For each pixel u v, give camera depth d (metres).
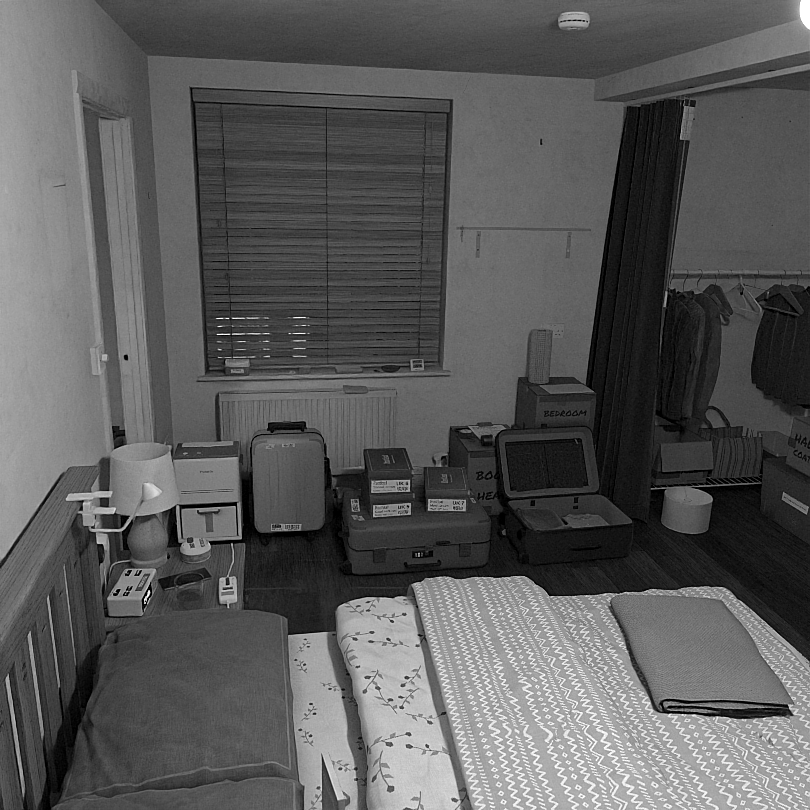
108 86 2.738
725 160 4.389
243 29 2.982
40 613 1.574
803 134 4.432
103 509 1.808
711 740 1.679
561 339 4.518
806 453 3.984
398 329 4.402
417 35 3.012
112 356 4.070
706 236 4.501
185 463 3.629
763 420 4.939
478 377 4.490
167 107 3.778
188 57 3.728
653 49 3.185
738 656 1.896
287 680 1.758
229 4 2.554
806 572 3.687
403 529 3.492
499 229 4.260
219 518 3.740
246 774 1.485
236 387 4.241
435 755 1.572
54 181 1.997
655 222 3.743
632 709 1.799
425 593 2.115
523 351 4.496
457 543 3.563
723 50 2.973
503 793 1.425
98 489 2.398
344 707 1.830
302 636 2.106
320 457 3.708
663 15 2.550
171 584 2.337
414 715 1.687
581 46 3.159
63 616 1.744
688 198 4.414
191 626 1.862
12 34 1.692
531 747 1.539
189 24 2.911
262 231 4.100
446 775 1.520
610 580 3.564
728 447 4.517
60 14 2.104
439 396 4.479
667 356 4.284
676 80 3.316
